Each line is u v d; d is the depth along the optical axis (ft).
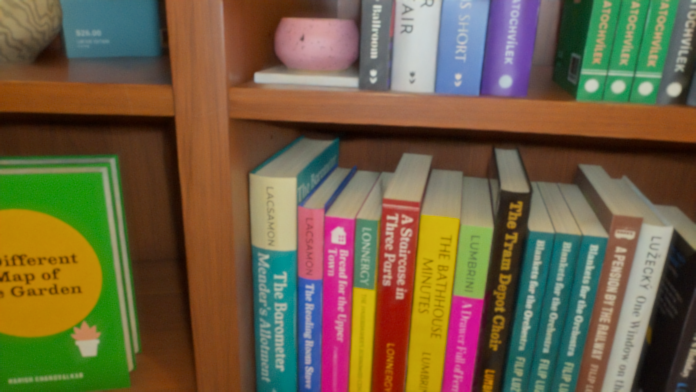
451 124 1.286
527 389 1.573
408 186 1.529
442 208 1.483
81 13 1.867
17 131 2.326
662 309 1.572
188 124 1.320
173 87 1.290
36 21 1.571
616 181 1.747
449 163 2.374
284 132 1.747
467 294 1.489
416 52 1.290
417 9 1.257
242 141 1.415
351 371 1.623
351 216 1.457
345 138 2.453
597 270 1.406
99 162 1.590
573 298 1.448
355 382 1.633
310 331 1.585
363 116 1.301
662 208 1.707
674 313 1.489
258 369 1.685
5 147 2.341
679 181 2.169
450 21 1.256
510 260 1.445
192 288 1.482
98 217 1.538
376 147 2.432
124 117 2.384
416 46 1.285
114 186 1.691
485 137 2.299
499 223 1.425
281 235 1.492
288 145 1.779
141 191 2.513
